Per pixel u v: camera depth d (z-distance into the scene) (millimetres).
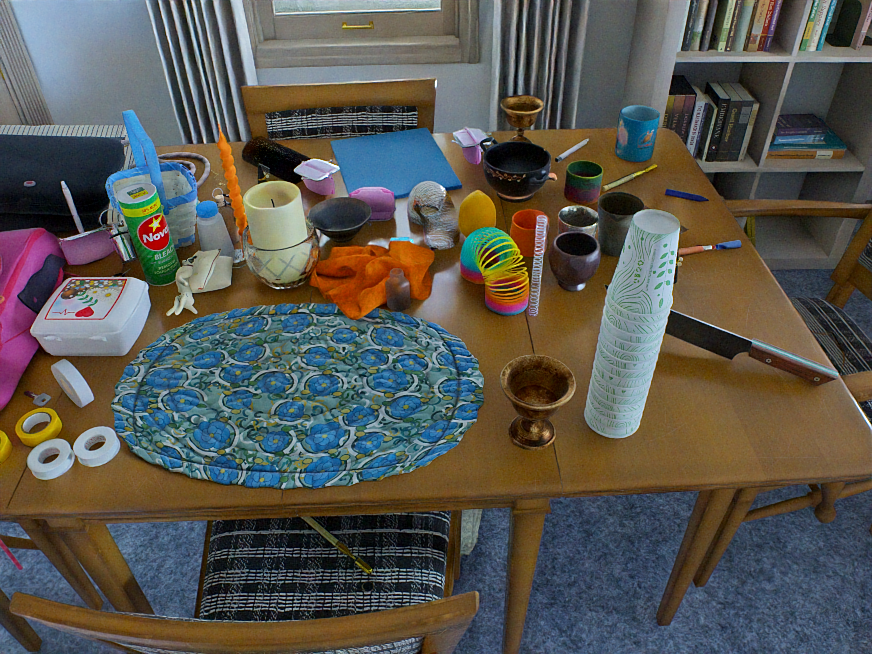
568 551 1669
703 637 1499
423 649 806
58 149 1442
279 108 1706
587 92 2410
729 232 1360
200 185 1541
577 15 2139
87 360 1124
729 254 1305
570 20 2191
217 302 1230
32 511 910
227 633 673
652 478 925
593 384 959
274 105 1701
